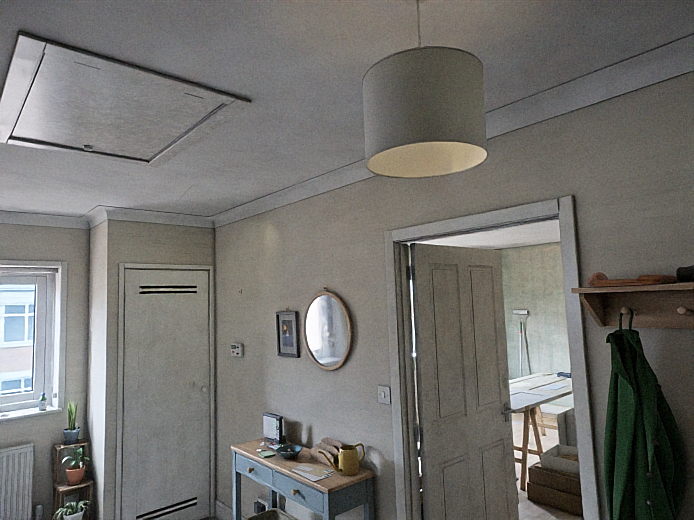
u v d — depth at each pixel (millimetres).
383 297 2445
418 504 2333
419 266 2441
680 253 1472
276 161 2470
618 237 1605
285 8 1203
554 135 1785
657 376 1508
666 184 1506
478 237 5885
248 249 3551
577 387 1682
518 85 1688
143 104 1735
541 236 6015
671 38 1424
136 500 3420
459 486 2494
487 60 1502
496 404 2804
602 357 1632
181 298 3765
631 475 1426
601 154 1655
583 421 1659
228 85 1607
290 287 3105
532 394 4601
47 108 1748
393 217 2409
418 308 2405
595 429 1643
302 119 1922
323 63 1482
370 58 1462
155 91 1635
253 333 3453
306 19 1252
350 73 1552
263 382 3324
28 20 1226
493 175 1976
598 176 1660
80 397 3710
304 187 2967
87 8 1183
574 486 3629
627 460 1408
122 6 1178
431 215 2221
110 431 3344
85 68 1470
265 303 3339
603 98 1653
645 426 1394
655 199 1527
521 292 7068
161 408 3588
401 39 1363
